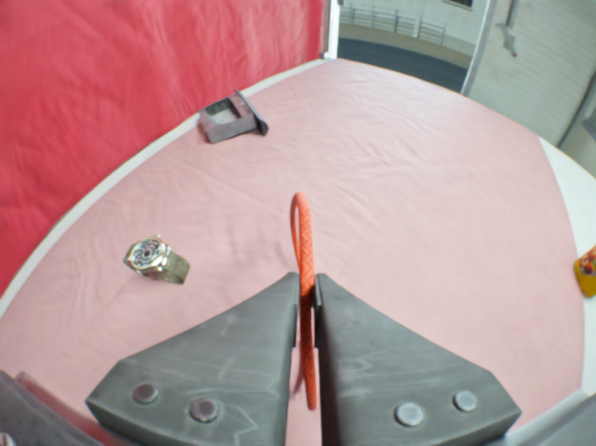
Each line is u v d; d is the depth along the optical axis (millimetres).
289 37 569
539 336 175
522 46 775
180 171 337
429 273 236
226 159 353
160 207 291
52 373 135
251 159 352
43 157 213
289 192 308
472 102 581
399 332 50
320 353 57
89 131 274
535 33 656
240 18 404
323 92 524
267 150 366
